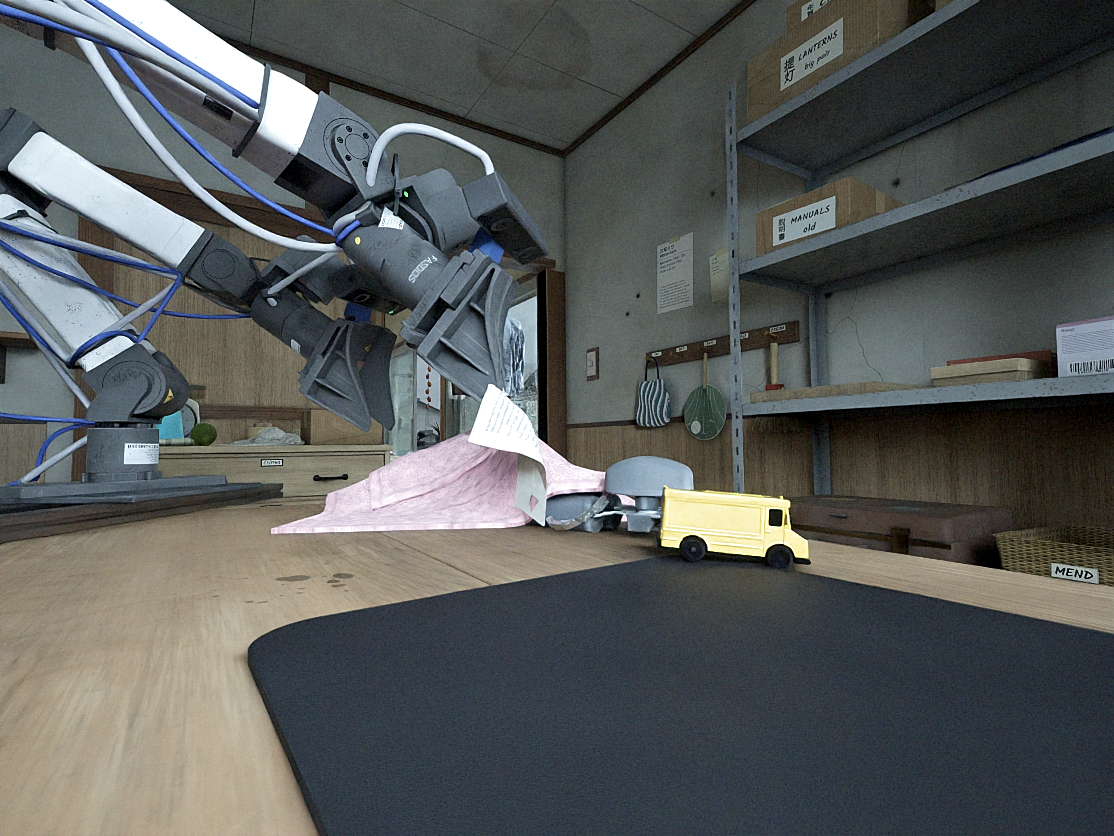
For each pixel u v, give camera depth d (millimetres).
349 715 141
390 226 483
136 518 558
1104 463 1239
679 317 2325
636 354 2551
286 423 2270
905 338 1582
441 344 474
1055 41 1258
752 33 2047
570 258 3027
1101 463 1243
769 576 282
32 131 607
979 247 1425
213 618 236
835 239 1326
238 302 696
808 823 100
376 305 672
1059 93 1320
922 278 1549
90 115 2016
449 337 477
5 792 120
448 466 574
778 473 1912
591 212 2870
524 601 240
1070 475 1284
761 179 1998
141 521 561
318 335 653
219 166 412
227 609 249
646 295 2501
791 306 1885
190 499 629
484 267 457
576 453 2941
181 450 1684
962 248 1456
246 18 2145
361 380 705
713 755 121
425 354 467
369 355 704
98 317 622
